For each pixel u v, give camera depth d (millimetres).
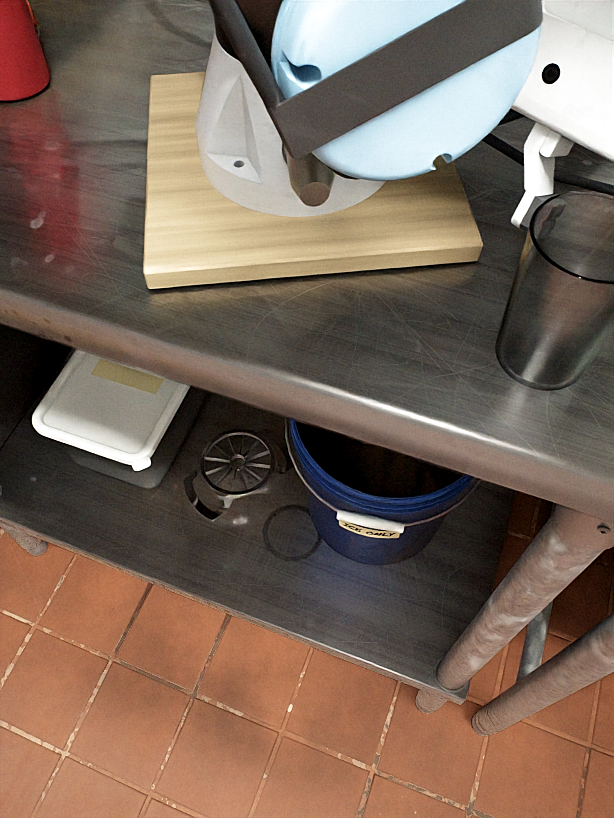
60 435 940
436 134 239
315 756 1063
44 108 492
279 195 391
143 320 383
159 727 1087
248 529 1014
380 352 368
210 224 400
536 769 1049
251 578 974
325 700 1108
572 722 1084
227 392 396
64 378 993
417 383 358
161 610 1189
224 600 957
